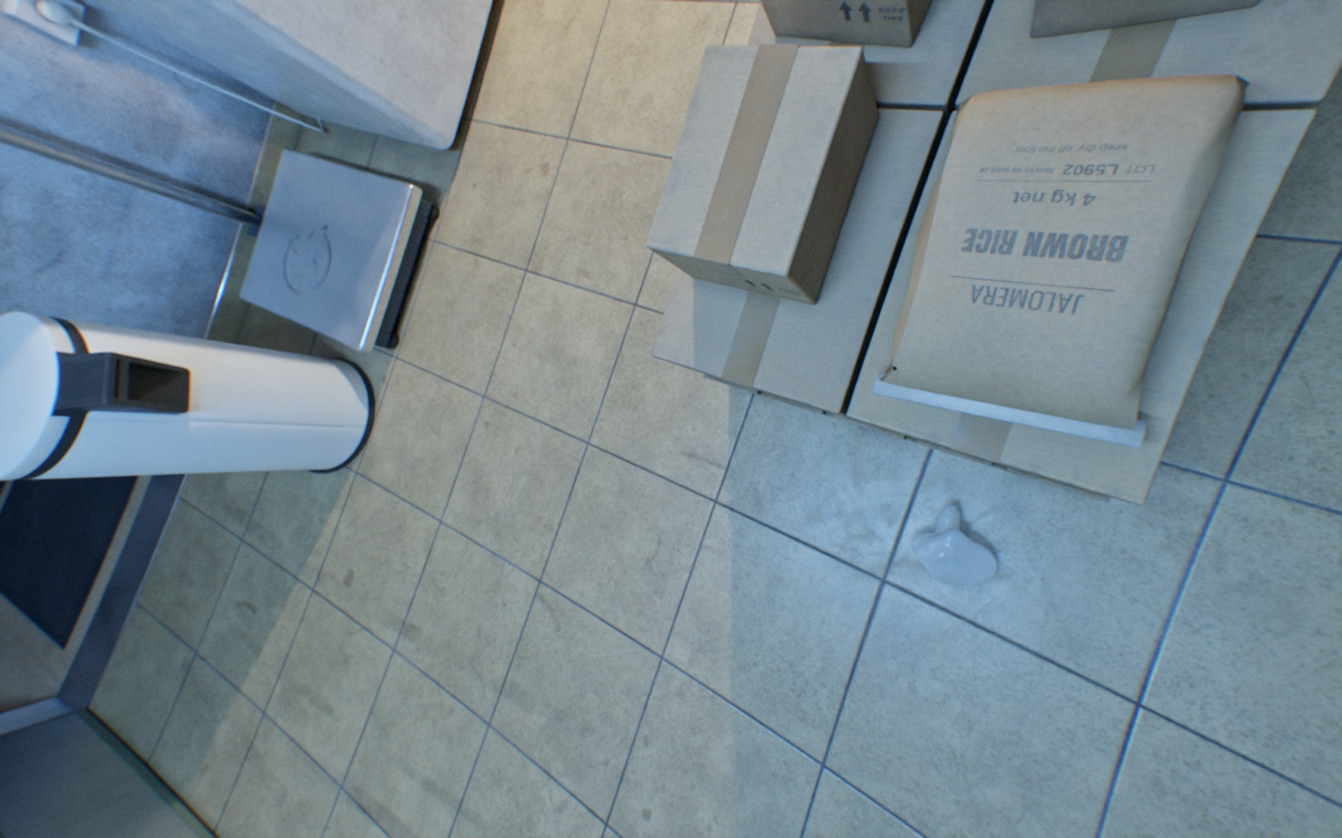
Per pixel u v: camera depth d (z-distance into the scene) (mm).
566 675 1343
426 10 1458
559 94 1528
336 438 1625
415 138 1602
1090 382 612
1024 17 751
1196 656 912
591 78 1489
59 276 1653
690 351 892
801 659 1130
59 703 2101
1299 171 926
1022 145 645
